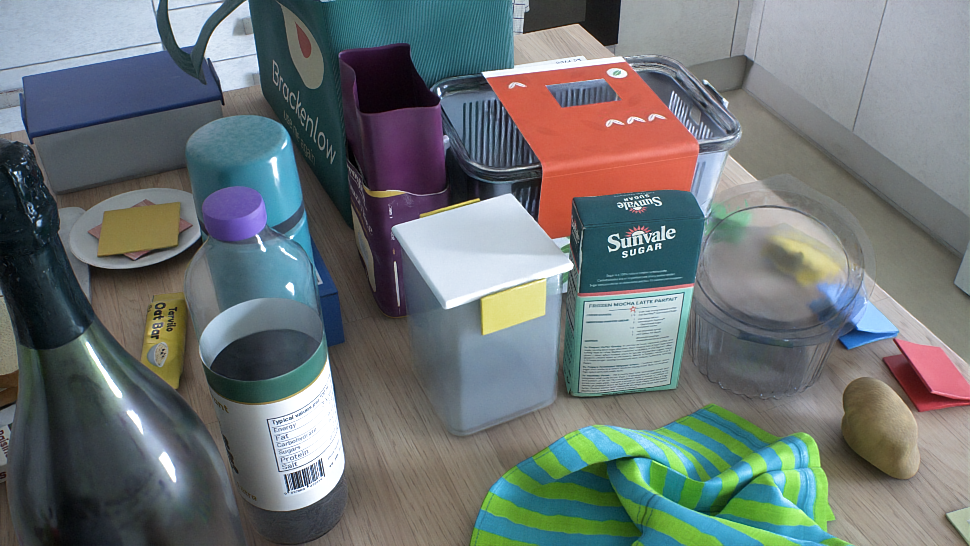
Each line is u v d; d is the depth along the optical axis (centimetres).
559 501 69.5
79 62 216.5
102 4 211.2
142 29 217.7
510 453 73.9
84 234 94.2
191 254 93.7
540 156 77.6
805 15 261.8
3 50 208.7
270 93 113.0
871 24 239.6
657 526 62.7
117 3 212.3
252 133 62.0
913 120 234.6
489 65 91.3
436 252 69.6
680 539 62.2
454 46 88.8
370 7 83.0
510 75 87.9
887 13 233.7
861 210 254.8
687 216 68.0
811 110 278.0
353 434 75.5
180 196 98.8
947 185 229.6
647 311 72.8
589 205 69.1
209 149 60.5
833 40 253.9
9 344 78.8
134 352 83.0
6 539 68.1
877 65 241.2
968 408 77.2
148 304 87.9
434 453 74.0
